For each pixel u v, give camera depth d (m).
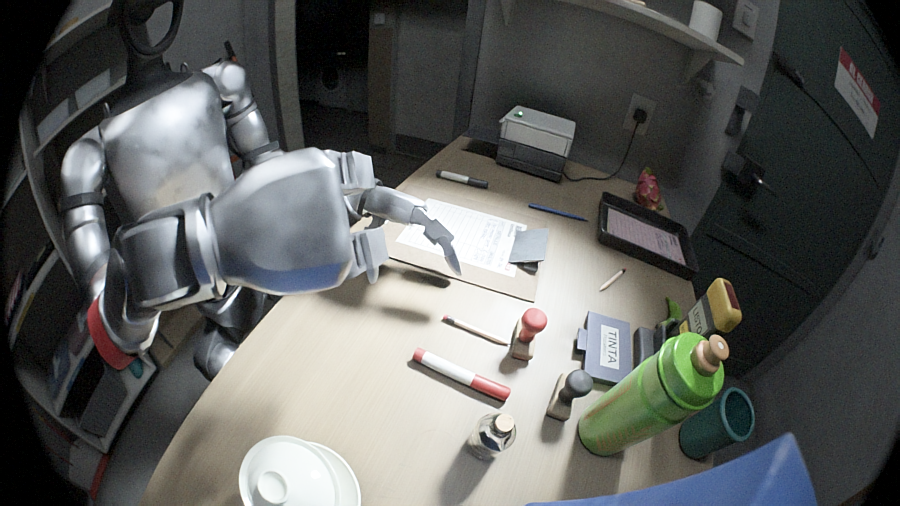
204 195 0.115
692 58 0.522
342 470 0.222
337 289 0.413
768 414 0.845
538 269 0.492
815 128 0.393
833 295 0.589
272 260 0.137
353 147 2.564
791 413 0.668
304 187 0.146
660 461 0.260
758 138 0.555
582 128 0.809
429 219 0.366
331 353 0.337
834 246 0.515
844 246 0.475
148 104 0.160
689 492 0.061
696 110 0.619
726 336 1.026
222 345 0.389
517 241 0.532
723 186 0.704
